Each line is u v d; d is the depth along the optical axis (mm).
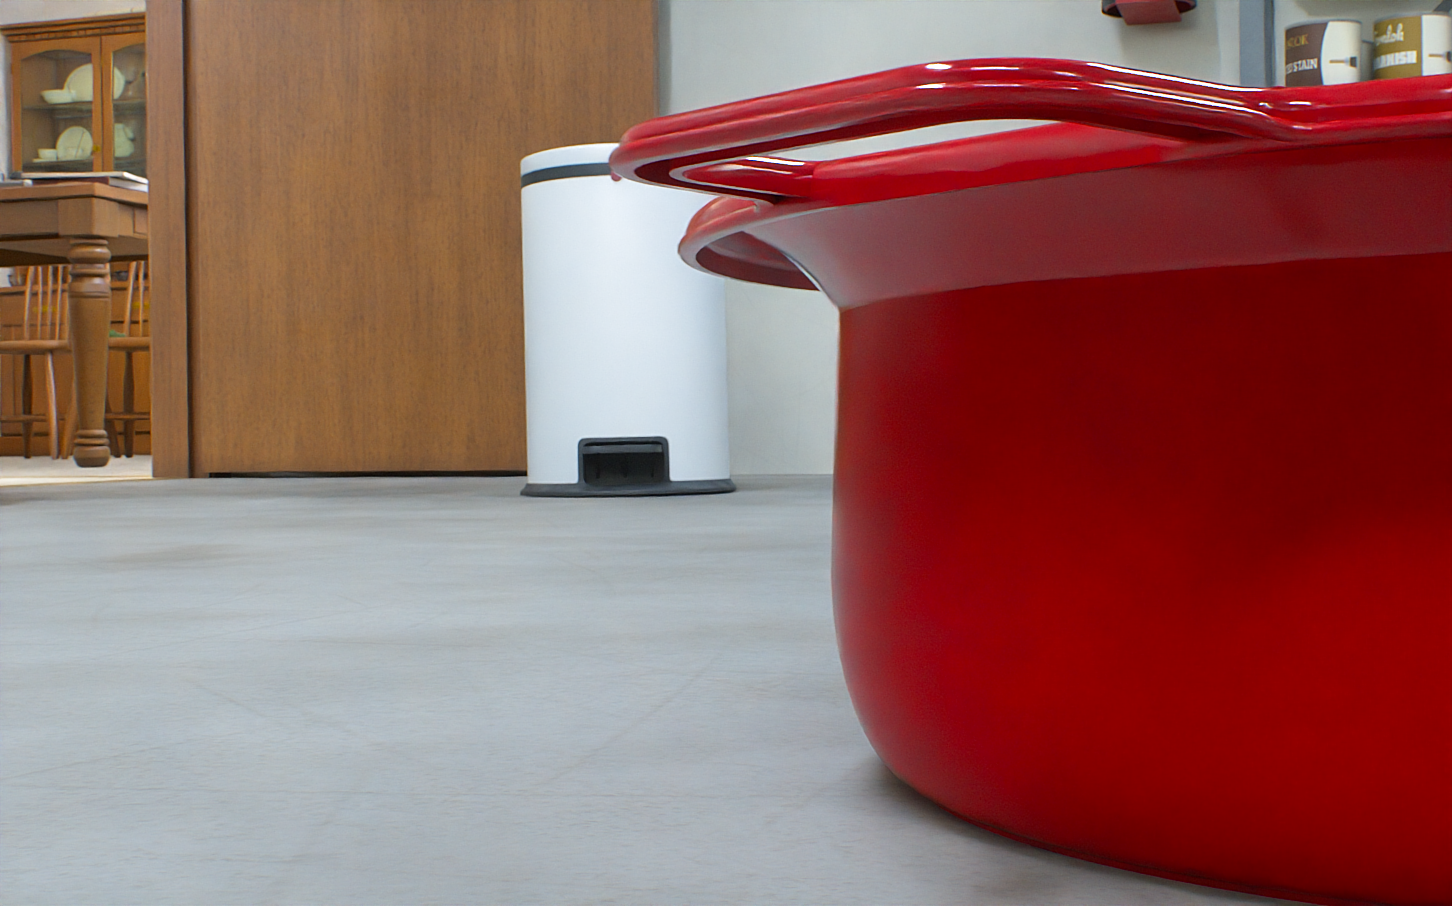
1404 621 292
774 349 3474
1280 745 304
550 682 612
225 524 1751
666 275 2393
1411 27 2792
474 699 575
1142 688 319
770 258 503
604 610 858
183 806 414
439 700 574
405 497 2444
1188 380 313
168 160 3755
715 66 3503
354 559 1233
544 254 2421
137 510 2118
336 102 3599
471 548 1336
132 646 734
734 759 465
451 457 3535
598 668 647
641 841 373
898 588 373
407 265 3558
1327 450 298
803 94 270
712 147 285
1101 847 339
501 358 3503
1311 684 300
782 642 719
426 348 3548
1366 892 306
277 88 3636
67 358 8958
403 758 472
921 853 359
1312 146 267
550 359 2415
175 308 3741
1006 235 336
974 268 349
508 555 1254
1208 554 310
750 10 3482
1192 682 312
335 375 3605
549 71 3470
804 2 3452
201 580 1069
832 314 3441
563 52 3462
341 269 3599
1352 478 296
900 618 373
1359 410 296
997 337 345
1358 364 296
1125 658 321
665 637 742
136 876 349
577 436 2392
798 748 479
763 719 528
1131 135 284
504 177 3498
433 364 3544
